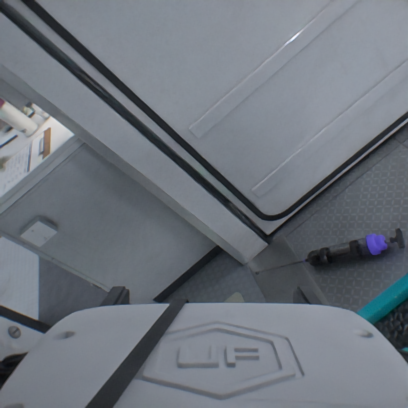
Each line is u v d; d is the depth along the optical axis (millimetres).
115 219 1826
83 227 1795
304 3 1517
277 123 1724
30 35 1264
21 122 1839
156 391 98
